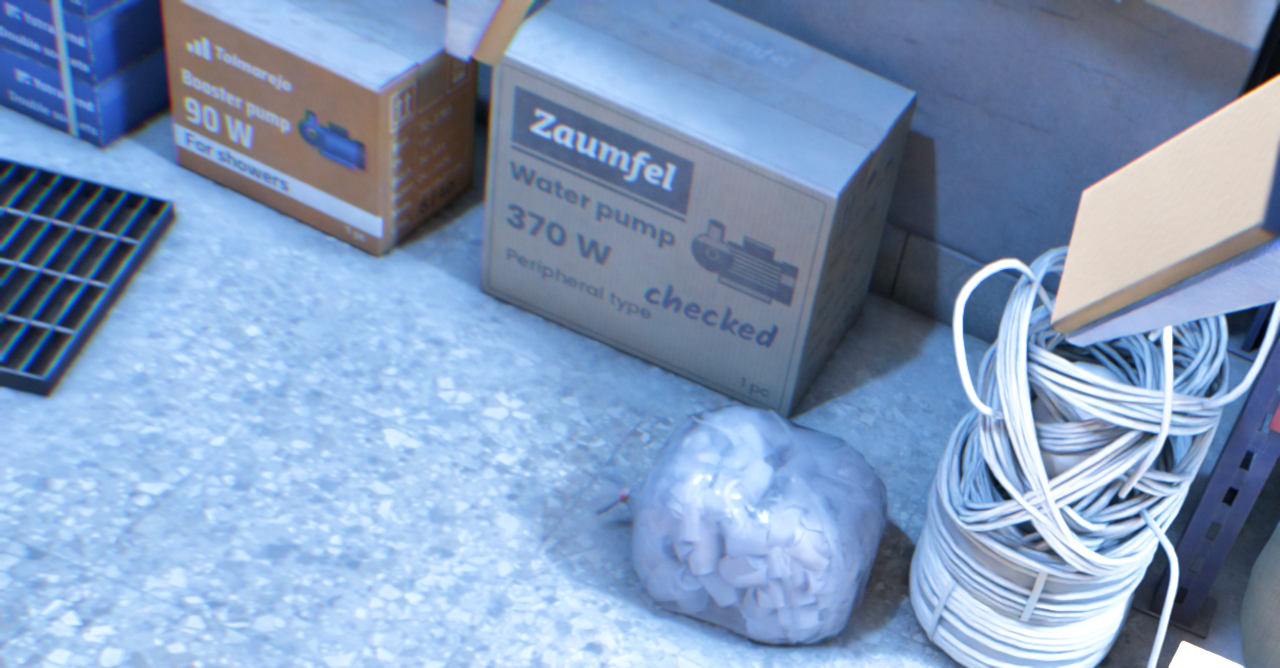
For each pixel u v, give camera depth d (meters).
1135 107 1.819
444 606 1.537
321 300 1.738
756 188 1.656
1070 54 1.795
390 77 1.675
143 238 1.682
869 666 1.657
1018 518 1.465
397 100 1.699
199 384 1.612
